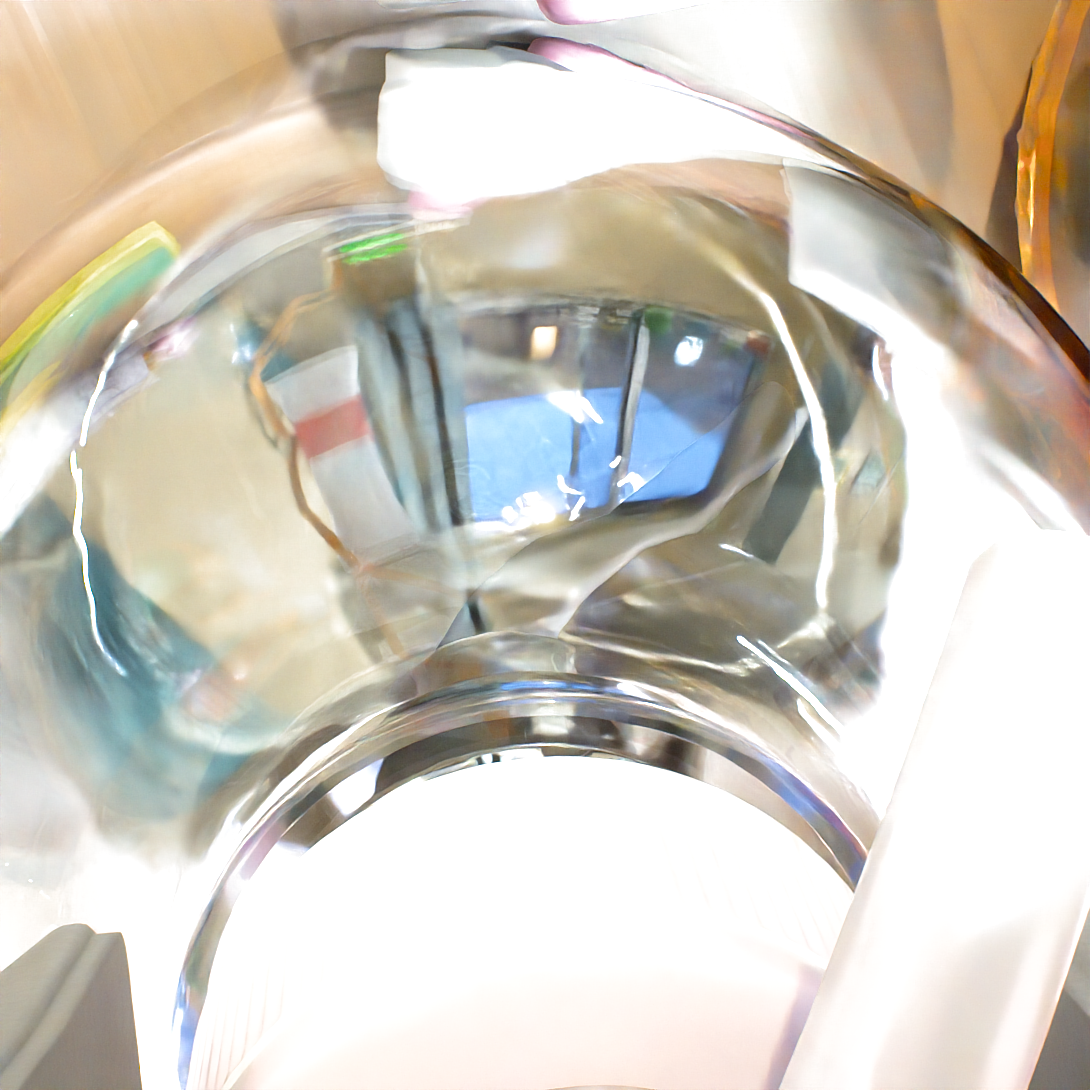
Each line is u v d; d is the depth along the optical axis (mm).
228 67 220
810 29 222
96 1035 96
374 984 95
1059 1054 86
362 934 100
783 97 223
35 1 218
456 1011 93
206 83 221
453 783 112
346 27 220
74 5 218
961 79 224
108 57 220
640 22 221
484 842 104
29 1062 87
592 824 105
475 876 100
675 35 222
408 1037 93
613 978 93
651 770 112
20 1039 89
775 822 113
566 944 94
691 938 95
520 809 107
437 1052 94
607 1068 94
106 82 220
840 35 222
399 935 97
